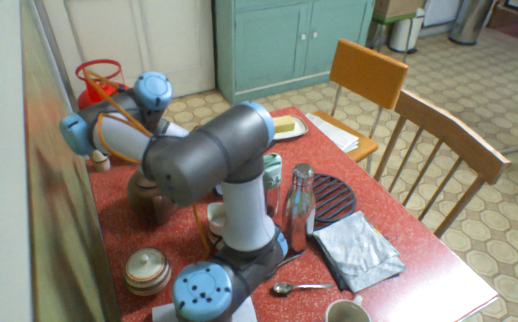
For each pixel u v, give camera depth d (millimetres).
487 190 2103
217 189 690
